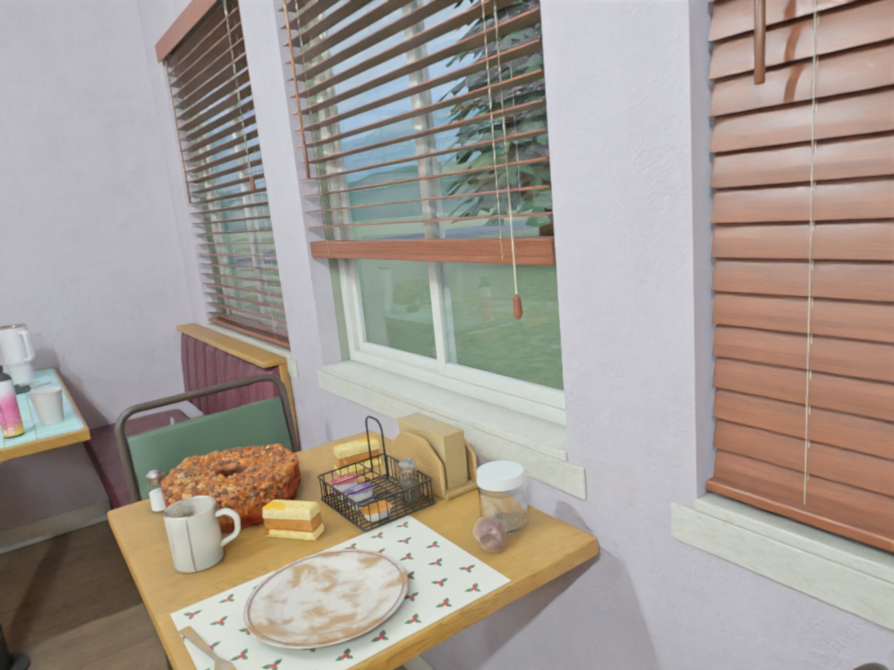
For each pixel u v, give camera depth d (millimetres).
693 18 779
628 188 895
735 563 865
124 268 2913
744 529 845
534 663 1315
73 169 2754
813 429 774
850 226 702
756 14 697
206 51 2345
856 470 743
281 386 1812
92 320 2862
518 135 1056
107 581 2452
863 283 698
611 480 1033
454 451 1212
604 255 953
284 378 2143
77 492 2905
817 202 720
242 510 1147
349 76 1540
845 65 673
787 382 791
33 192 2680
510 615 1352
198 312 3009
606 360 991
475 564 979
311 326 1925
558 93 964
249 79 2064
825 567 763
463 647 1548
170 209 2998
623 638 1083
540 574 954
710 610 923
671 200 843
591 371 1022
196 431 1663
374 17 1387
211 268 2896
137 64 2849
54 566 2602
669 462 931
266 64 1815
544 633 1265
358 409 1768
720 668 929
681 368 882
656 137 843
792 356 777
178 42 2388
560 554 986
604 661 1135
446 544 1044
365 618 849
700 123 811
